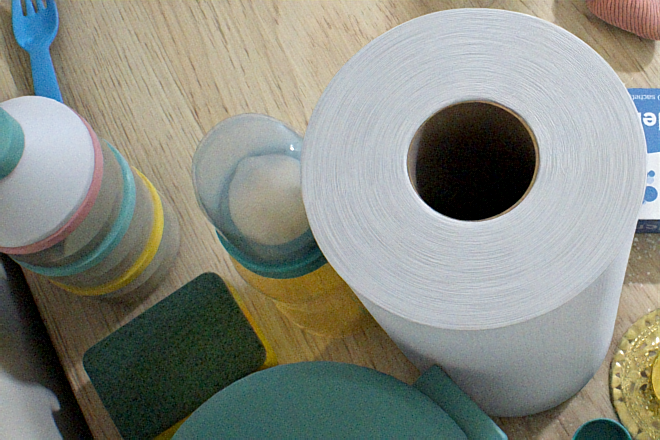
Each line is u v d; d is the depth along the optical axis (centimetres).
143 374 50.7
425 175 37.0
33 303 58.6
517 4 61.8
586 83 34.7
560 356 40.1
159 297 55.2
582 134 34.0
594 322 39.2
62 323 54.6
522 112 34.3
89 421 52.6
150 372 50.7
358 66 34.9
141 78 60.1
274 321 54.8
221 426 36.9
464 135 37.0
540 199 33.2
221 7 61.8
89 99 59.5
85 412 52.8
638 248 56.4
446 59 35.0
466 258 32.4
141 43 60.9
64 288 51.4
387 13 61.6
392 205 33.1
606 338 48.0
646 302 55.3
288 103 59.5
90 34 61.1
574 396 53.4
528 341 35.0
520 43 35.2
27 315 56.6
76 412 55.8
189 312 51.9
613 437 52.4
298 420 37.0
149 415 49.9
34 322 57.1
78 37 61.1
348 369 38.0
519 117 34.3
